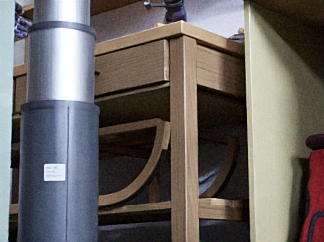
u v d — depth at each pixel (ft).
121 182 9.013
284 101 6.633
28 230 4.826
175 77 6.220
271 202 6.264
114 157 8.477
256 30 6.415
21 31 7.190
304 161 6.777
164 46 6.286
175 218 6.021
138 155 7.896
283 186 6.444
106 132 7.061
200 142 7.763
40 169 4.862
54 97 4.972
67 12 5.128
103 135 7.105
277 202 6.337
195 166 6.125
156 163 6.653
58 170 4.853
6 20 2.323
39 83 5.013
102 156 8.571
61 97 4.978
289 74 6.760
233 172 8.032
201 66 6.442
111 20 9.492
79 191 4.891
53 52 5.028
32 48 5.103
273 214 6.265
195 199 6.072
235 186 7.992
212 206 6.307
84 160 4.953
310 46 7.135
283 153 6.511
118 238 8.922
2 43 2.300
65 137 4.904
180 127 6.116
